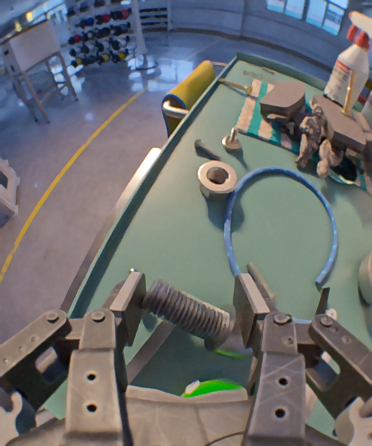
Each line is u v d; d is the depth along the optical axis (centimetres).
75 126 160.1
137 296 8.9
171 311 8.8
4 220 114.2
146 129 150.4
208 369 10.3
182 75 203.8
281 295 12.3
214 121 20.5
